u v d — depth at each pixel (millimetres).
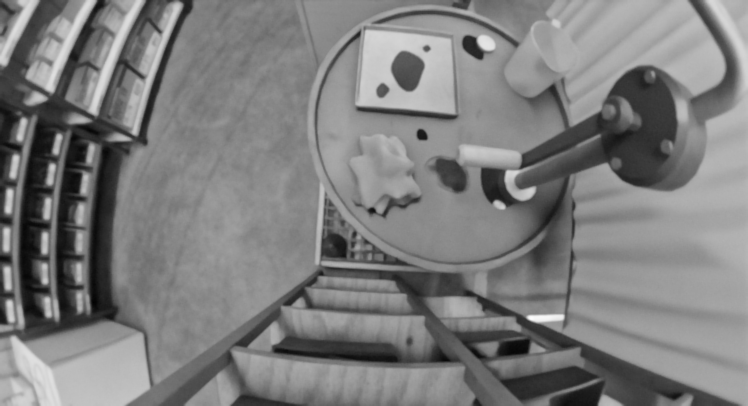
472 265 464
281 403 358
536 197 497
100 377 890
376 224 486
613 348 500
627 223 554
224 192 1506
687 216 348
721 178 241
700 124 120
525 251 468
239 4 1664
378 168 445
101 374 905
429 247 483
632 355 426
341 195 491
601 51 614
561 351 554
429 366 385
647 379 308
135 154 1525
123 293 1418
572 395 521
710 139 265
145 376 1284
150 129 1545
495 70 526
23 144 639
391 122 507
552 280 1479
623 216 561
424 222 488
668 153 142
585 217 715
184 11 1663
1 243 555
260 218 1494
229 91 1578
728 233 216
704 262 280
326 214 1347
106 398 882
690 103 120
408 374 377
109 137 1394
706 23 64
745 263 168
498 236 487
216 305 1433
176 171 1516
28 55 569
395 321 675
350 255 1445
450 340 492
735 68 58
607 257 609
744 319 142
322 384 373
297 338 656
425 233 486
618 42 522
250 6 1660
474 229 488
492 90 520
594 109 665
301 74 1594
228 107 1565
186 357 1388
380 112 509
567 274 1484
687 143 125
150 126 1548
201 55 1610
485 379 326
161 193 1499
